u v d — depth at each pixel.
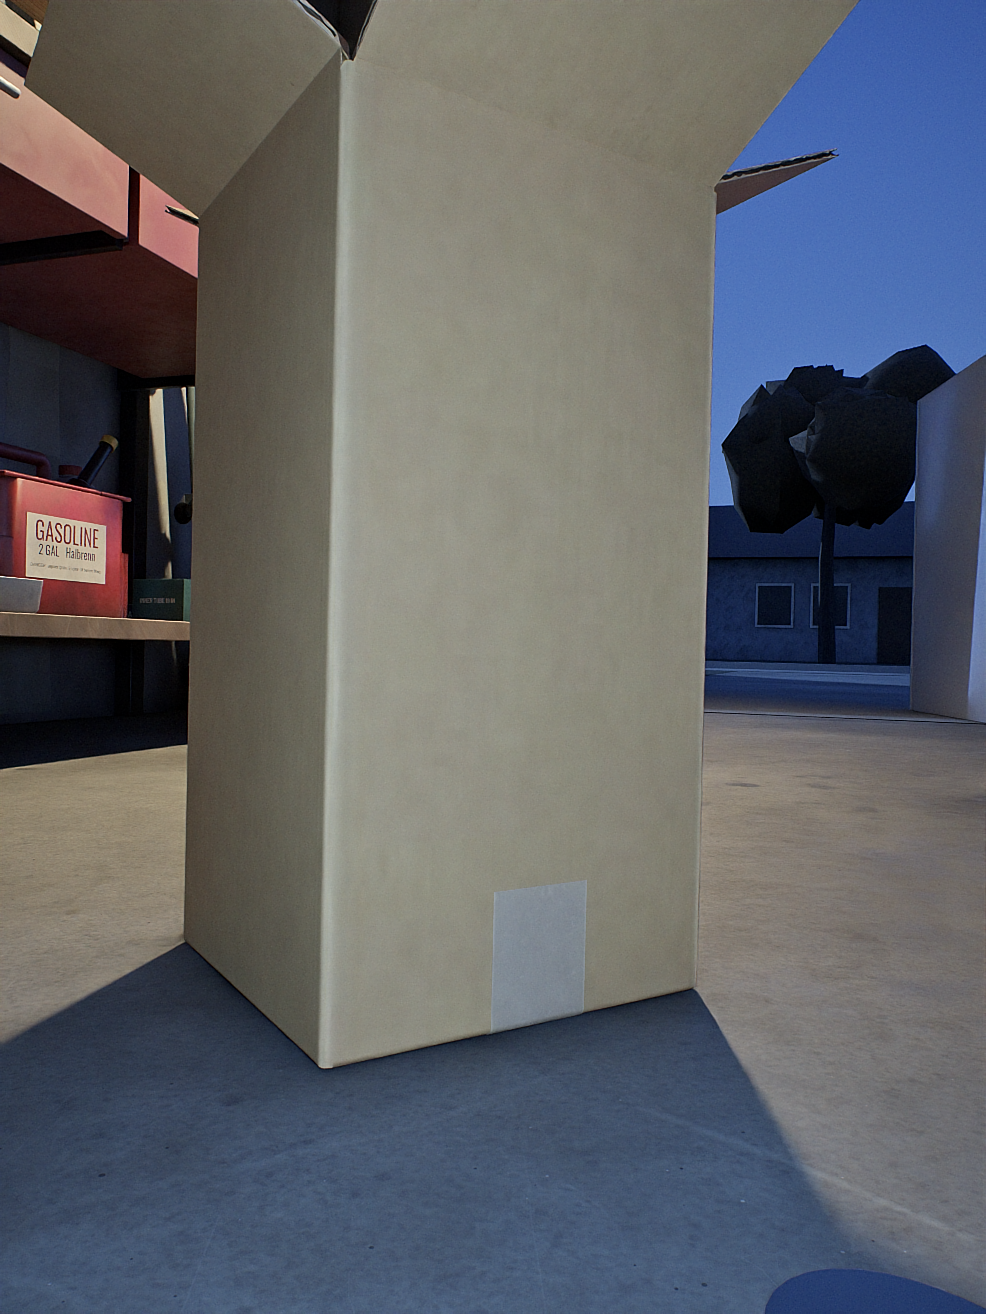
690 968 0.503
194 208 0.554
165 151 0.515
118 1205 0.302
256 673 0.469
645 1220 0.301
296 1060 0.410
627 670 0.477
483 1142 0.346
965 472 2.871
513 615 0.442
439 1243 0.287
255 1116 0.361
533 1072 0.404
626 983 0.480
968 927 0.638
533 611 0.447
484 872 0.436
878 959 0.566
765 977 0.530
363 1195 0.311
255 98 0.448
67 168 1.275
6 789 1.119
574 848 0.462
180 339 1.871
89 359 2.143
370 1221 0.297
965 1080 0.406
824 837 0.943
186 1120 0.357
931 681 3.092
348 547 0.399
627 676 0.477
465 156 0.424
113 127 0.514
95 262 1.498
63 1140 0.340
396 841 0.413
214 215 0.537
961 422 2.908
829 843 0.913
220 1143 0.341
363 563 0.402
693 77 0.442
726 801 1.158
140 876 0.723
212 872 0.522
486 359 0.432
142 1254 0.278
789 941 0.597
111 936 0.575
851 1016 0.475
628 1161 0.335
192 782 0.555
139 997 0.478
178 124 0.489
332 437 0.398
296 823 0.424
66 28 0.457
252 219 0.484
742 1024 0.462
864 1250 0.288
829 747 1.874
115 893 0.673
